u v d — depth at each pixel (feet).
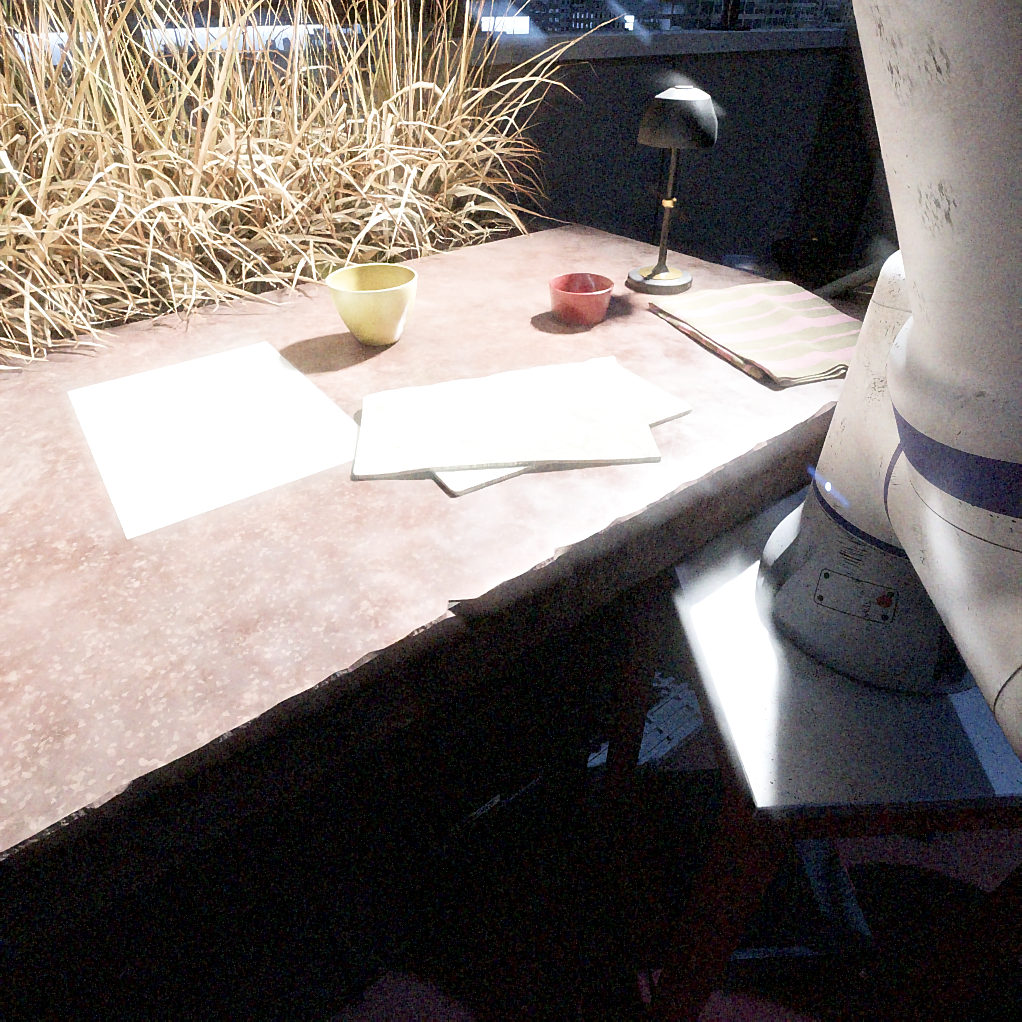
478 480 1.739
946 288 0.747
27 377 2.300
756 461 1.943
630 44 4.767
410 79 3.043
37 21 2.936
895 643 1.562
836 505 1.584
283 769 1.296
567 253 3.407
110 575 1.477
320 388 2.205
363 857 2.451
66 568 1.497
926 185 0.692
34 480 1.784
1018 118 0.579
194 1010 2.251
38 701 1.205
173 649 1.303
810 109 6.402
